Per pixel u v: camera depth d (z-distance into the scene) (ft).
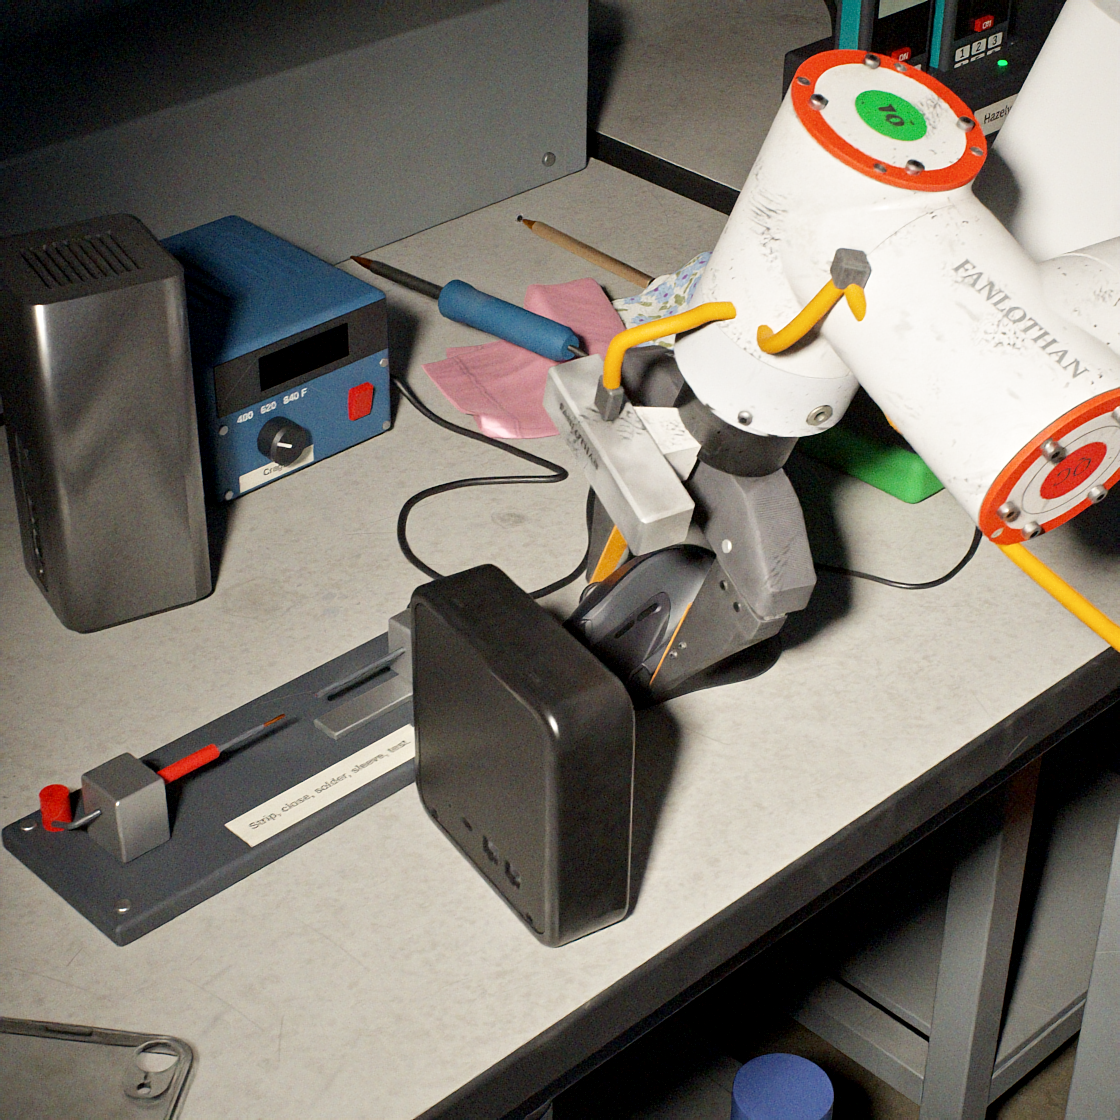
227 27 4.769
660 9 6.100
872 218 2.822
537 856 3.060
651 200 5.178
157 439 3.613
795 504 3.237
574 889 3.061
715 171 5.315
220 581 3.886
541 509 4.088
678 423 3.222
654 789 3.438
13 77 4.529
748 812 3.396
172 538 3.719
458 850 3.290
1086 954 6.483
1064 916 6.613
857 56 2.951
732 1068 6.157
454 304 4.374
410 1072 2.955
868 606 3.846
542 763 2.961
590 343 4.419
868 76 2.927
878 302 2.797
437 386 4.444
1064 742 7.274
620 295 4.786
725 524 3.247
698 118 5.574
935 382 2.744
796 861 3.312
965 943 5.791
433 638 3.149
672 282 4.667
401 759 3.427
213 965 3.114
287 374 4.029
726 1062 6.175
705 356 3.083
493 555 3.962
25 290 3.447
